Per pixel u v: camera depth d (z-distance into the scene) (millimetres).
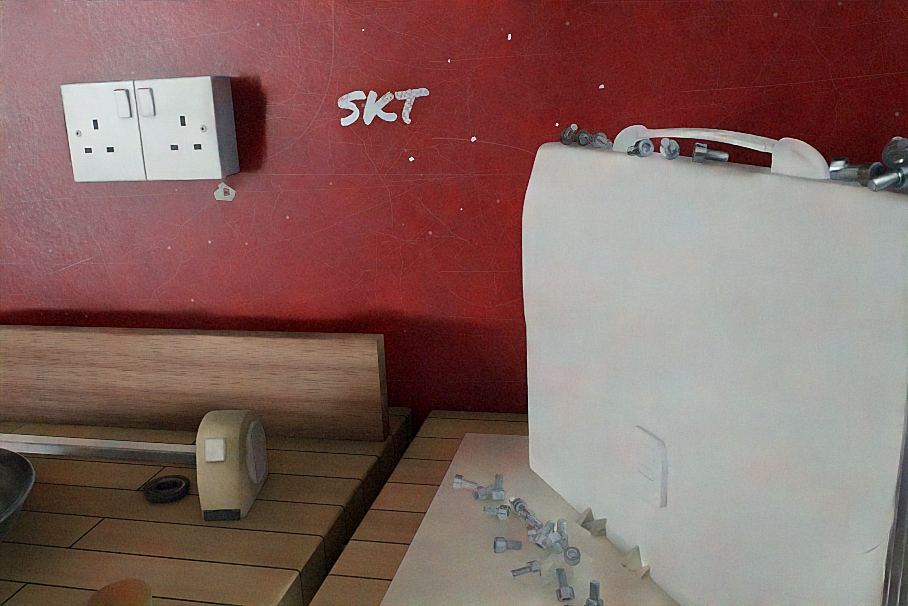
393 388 807
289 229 788
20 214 847
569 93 702
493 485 628
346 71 738
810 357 364
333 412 732
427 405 804
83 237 838
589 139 560
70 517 627
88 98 755
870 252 338
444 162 740
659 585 510
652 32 676
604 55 688
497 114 719
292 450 722
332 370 722
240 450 608
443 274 767
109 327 779
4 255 864
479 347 778
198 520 615
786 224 381
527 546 561
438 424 762
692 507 467
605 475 555
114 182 815
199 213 804
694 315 437
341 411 730
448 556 554
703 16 665
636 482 511
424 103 730
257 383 741
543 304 603
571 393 585
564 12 686
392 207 761
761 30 658
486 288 762
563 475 614
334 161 761
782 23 654
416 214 758
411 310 783
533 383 642
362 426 730
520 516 585
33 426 798
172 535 596
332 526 604
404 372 801
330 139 757
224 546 579
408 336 790
